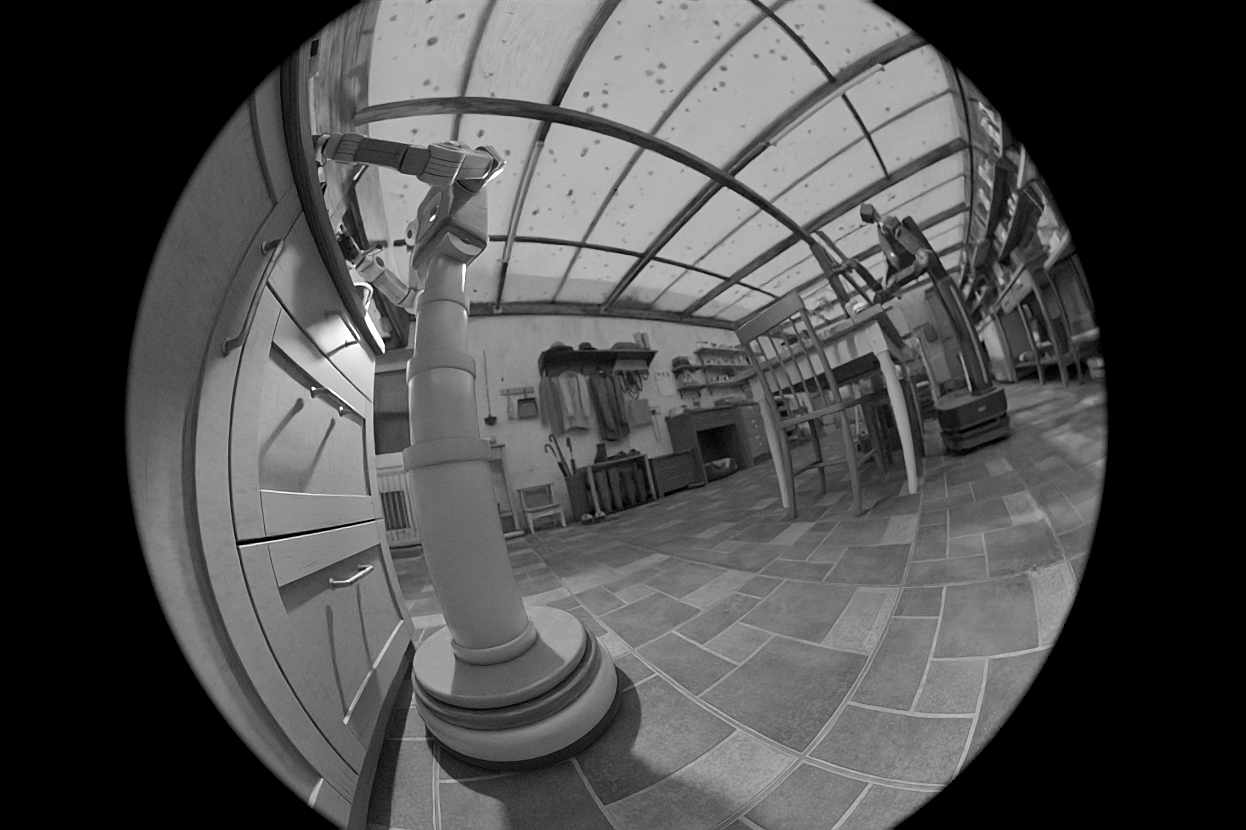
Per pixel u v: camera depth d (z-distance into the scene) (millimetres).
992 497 277
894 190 1209
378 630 310
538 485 2780
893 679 141
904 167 849
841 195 1563
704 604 639
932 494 570
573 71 626
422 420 377
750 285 3486
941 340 2940
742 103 873
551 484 2648
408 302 624
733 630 480
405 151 229
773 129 1012
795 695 230
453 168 312
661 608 680
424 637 567
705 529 1375
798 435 4263
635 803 111
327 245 236
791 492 1098
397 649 333
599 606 769
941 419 818
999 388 439
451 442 373
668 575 910
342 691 121
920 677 105
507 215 1739
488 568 362
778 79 598
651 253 2504
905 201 1278
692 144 1289
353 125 373
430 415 380
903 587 314
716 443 3921
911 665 138
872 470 1234
